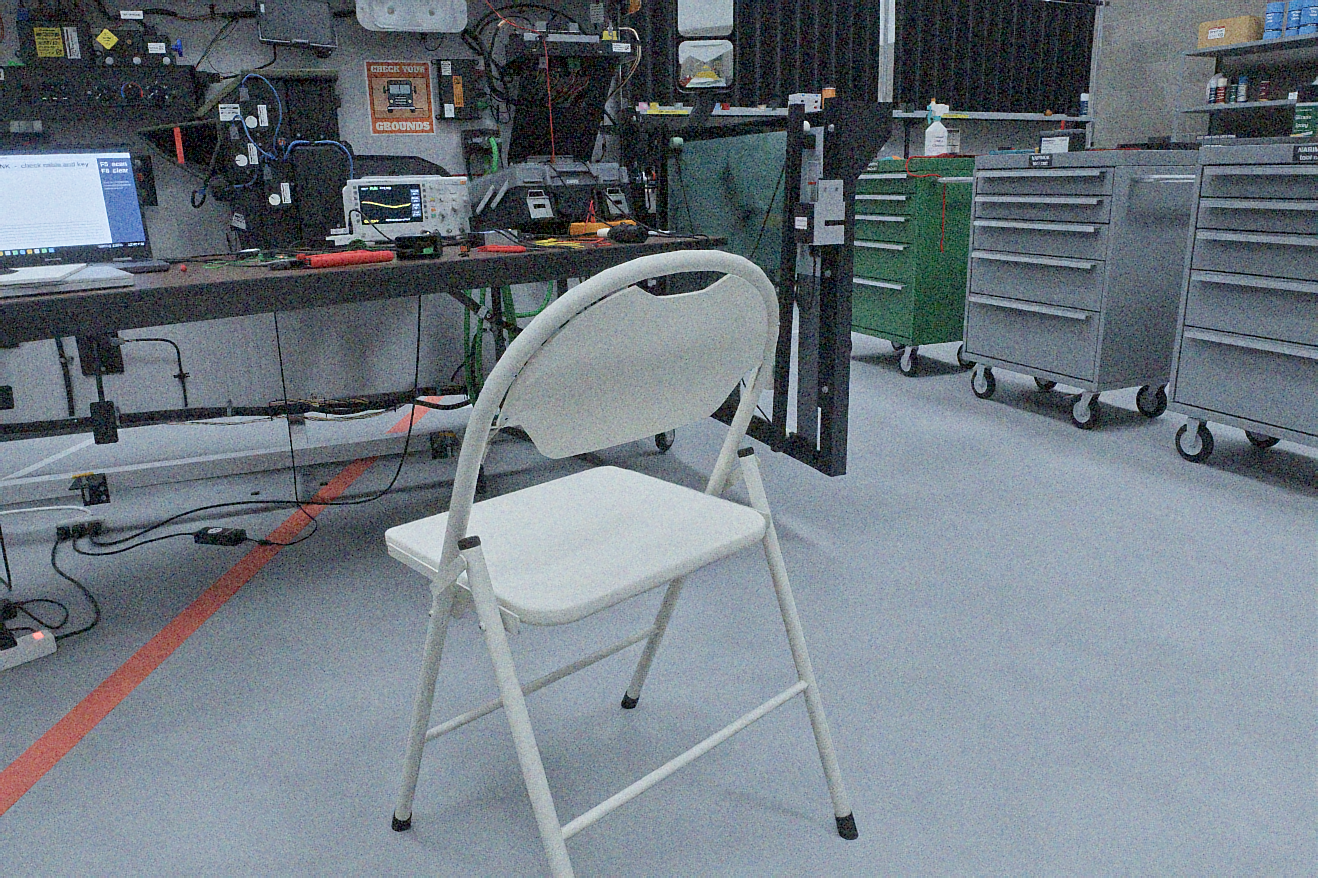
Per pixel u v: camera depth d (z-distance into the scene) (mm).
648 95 6382
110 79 2264
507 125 2800
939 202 3751
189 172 2289
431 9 2544
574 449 962
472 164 2789
